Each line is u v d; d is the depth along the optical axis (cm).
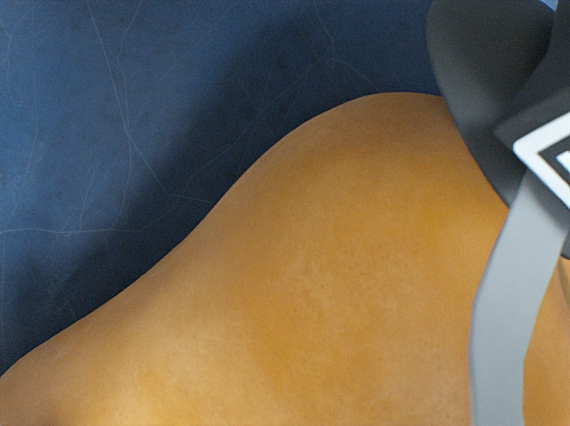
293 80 20.5
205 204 20.9
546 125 10.9
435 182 14.7
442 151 15.0
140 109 20.8
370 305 14.2
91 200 21.0
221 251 15.9
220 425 15.7
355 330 14.2
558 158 11.1
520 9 13.7
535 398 14.6
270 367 14.8
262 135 20.7
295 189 15.2
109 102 20.9
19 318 21.3
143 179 20.9
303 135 16.1
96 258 21.1
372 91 20.4
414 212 14.4
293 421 14.8
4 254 21.3
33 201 21.1
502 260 10.8
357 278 14.3
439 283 14.2
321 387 14.4
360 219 14.5
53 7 20.8
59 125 21.0
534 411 14.6
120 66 20.8
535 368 14.7
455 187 14.7
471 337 9.6
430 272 14.2
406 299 14.1
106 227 21.0
